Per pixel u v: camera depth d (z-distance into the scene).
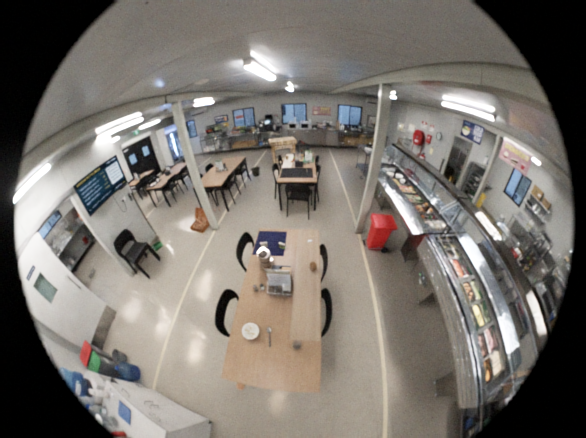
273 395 1.145
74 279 0.821
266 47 0.759
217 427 0.703
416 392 0.875
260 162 6.113
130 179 4.848
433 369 1.028
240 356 1.013
